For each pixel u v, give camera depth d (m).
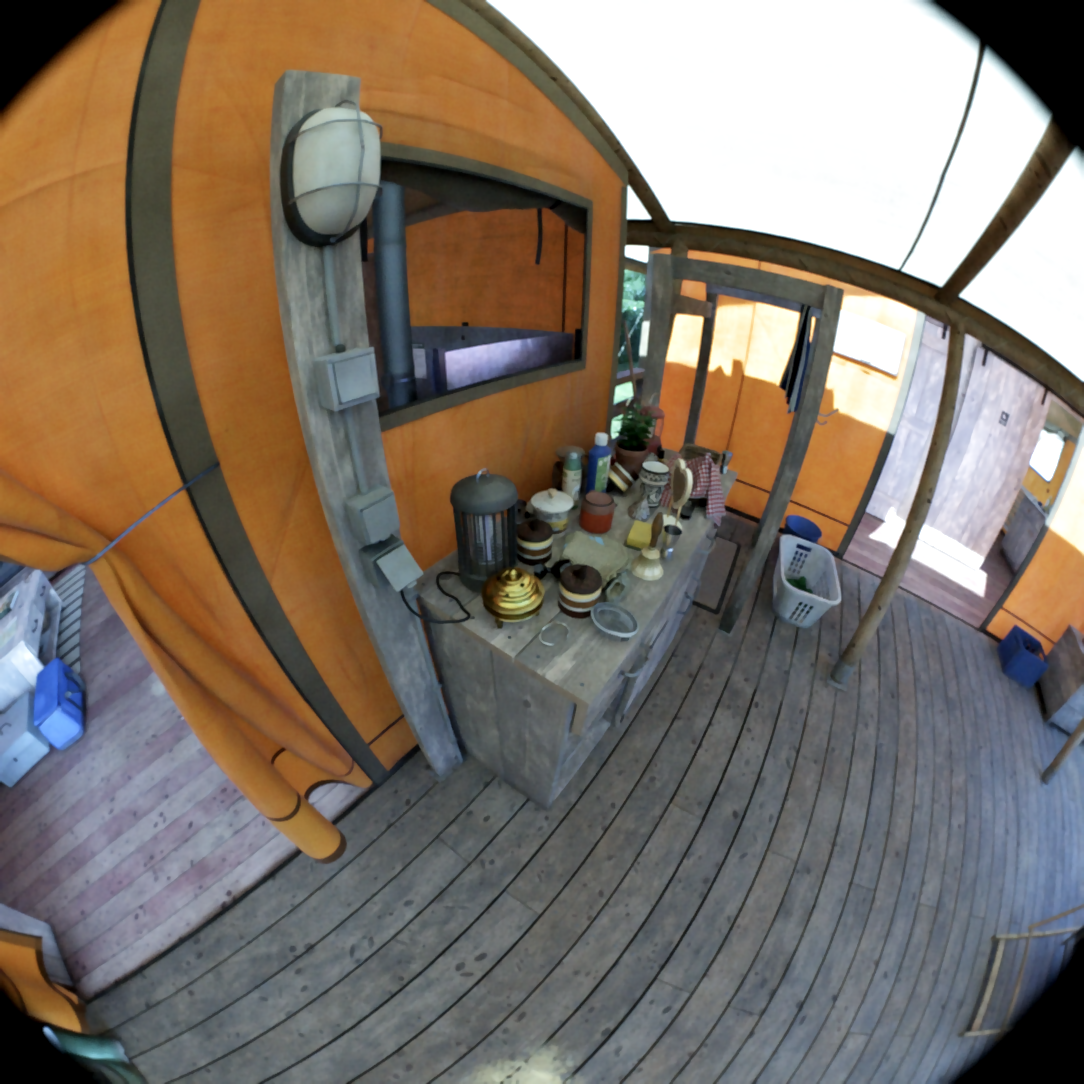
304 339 0.419
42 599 1.344
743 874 0.912
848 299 1.506
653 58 0.440
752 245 1.299
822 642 1.740
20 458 0.221
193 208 0.270
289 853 0.953
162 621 0.441
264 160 0.302
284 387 0.550
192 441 0.451
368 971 0.663
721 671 1.654
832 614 1.901
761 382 2.179
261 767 0.607
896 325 1.370
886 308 1.362
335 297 0.411
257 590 0.645
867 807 0.980
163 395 0.382
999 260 0.366
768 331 1.968
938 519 2.356
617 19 0.309
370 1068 0.356
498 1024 0.565
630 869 0.995
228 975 0.486
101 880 0.520
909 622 1.779
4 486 0.175
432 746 1.131
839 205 0.758
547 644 0.710
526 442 1.192
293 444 0.610
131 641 1.604
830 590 1.776
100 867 0.565
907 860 0.715
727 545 2.440
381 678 1.047
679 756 1.334
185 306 0.349
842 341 1.665
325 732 0.920
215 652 0.561
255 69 0.162
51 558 0.262
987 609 1.754
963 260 0.518
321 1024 0.452
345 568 0.667
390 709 1.135
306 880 0.886
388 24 0.218
